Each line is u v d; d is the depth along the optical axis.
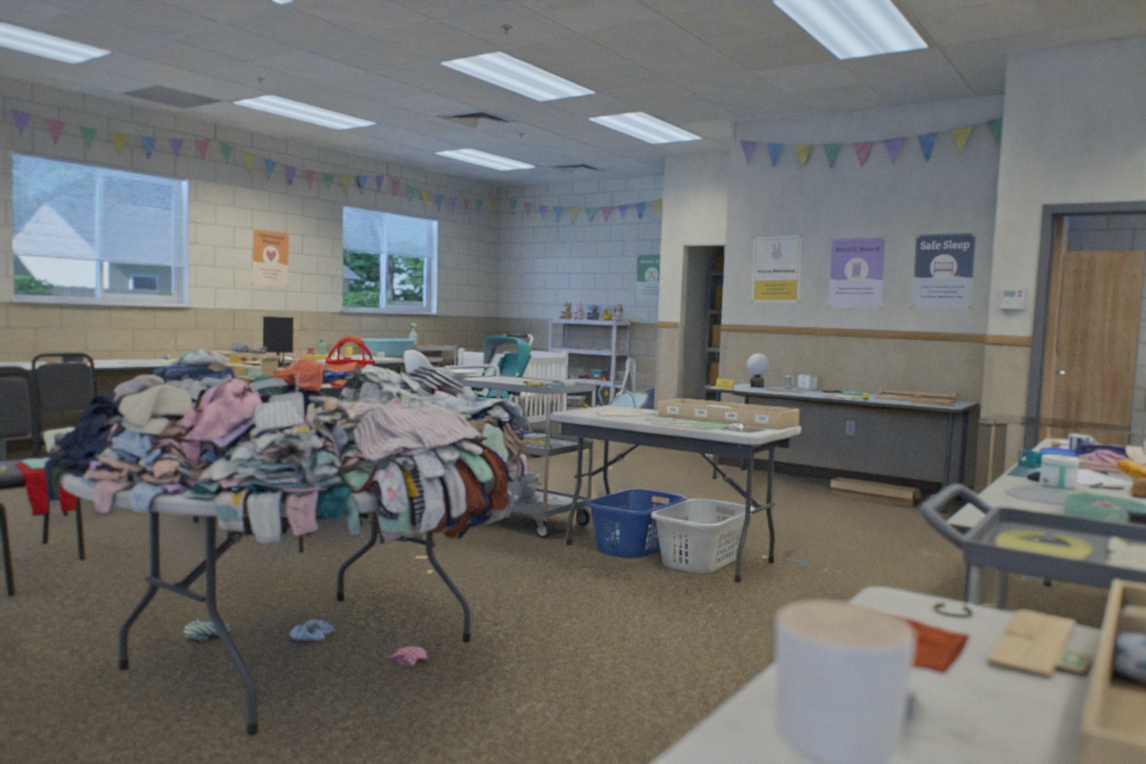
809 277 7.078
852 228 6.859
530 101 6.938
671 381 9.014
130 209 7.649
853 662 0.890
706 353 9.647
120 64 6.252
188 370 3.067
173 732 2.524
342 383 5.446
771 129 7.201
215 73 6.413
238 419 2.449
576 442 5.251
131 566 4.088
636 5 4.719
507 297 11.754
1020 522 2.094
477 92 6.711
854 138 6.815
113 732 2.510
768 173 7.235
